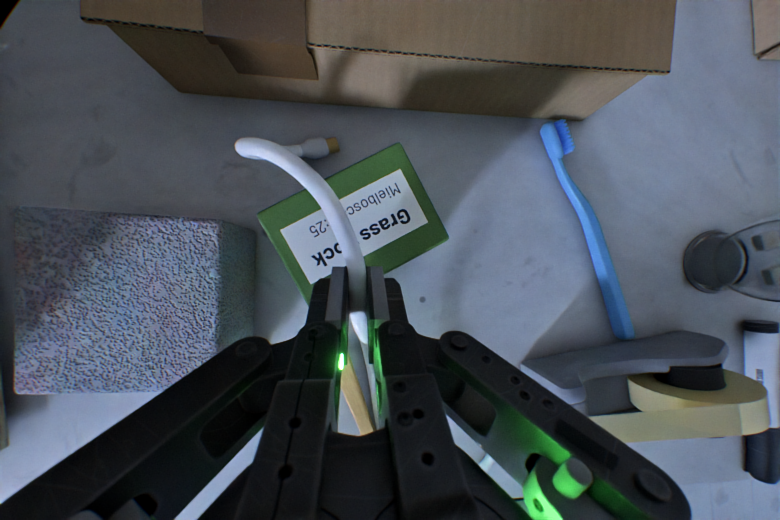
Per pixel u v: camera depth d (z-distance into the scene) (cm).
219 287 16.1
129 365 15.7
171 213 20.2
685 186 24.0
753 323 24.1
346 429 22.1
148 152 19.9
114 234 15.3
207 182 20.3
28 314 15.1
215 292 16.0
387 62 16.5
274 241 13.8
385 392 6.7
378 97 19.9
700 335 22.7
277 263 21.1
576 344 23.7
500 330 23.0
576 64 16.1
